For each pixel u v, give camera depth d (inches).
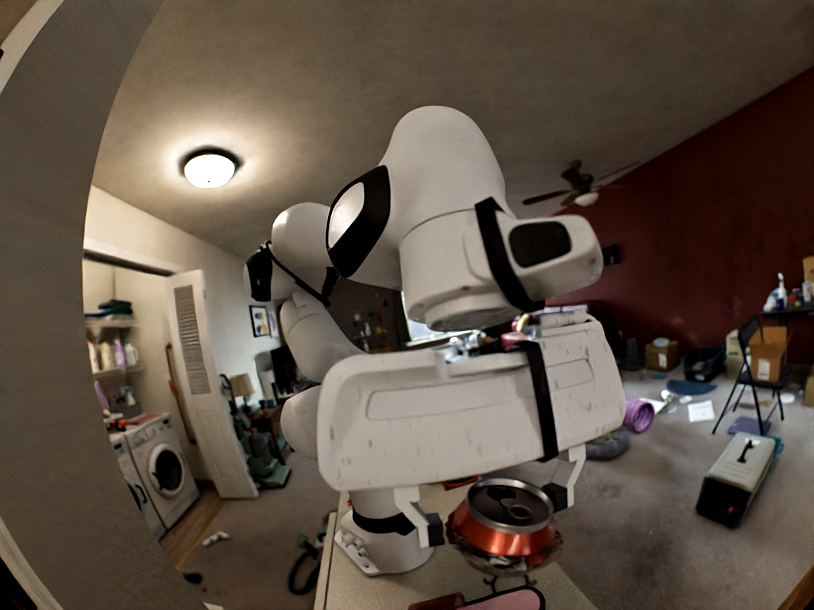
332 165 72.39
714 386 61.39
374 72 41.91
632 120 62.76
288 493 73.57
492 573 3.76
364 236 8.46
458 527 4.84
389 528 14.38
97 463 3.15
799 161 24.32
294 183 76.62
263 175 67.04
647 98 50.38
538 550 3.88
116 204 46.78
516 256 5.36
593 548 32.05
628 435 64.81
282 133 52.64
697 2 15.32
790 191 31.56
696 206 76.48
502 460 5.26
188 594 3.22
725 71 29.06
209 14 19.80
